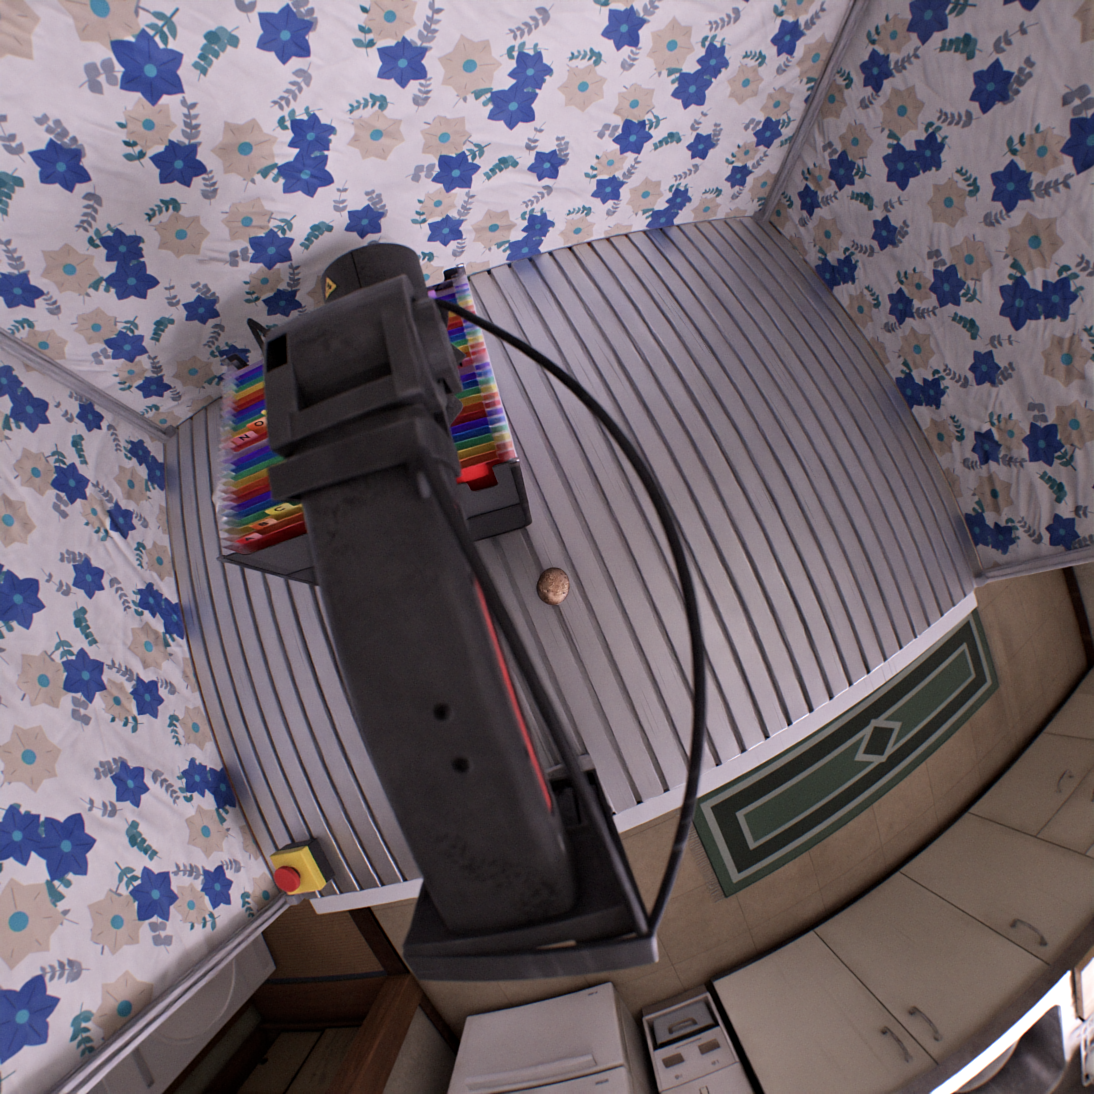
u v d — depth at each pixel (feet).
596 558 2.037
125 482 1.734
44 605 1.057
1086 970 1.262
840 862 4.188
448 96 1.173
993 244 1.118
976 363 1.536
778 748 1.836
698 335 2.217
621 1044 2.762
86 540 1.375
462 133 1.378
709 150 1.797
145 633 1.627
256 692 1.927
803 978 3.063
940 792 4.282
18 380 1.032
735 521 2.027
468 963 0.376
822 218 2.003
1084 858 2.042
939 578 1.958
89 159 0.679
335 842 1.766
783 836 4.285
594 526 2.023
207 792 1.603
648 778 1.818
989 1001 1.613
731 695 1.879
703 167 1.925
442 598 0.434
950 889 2.984
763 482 2.099
